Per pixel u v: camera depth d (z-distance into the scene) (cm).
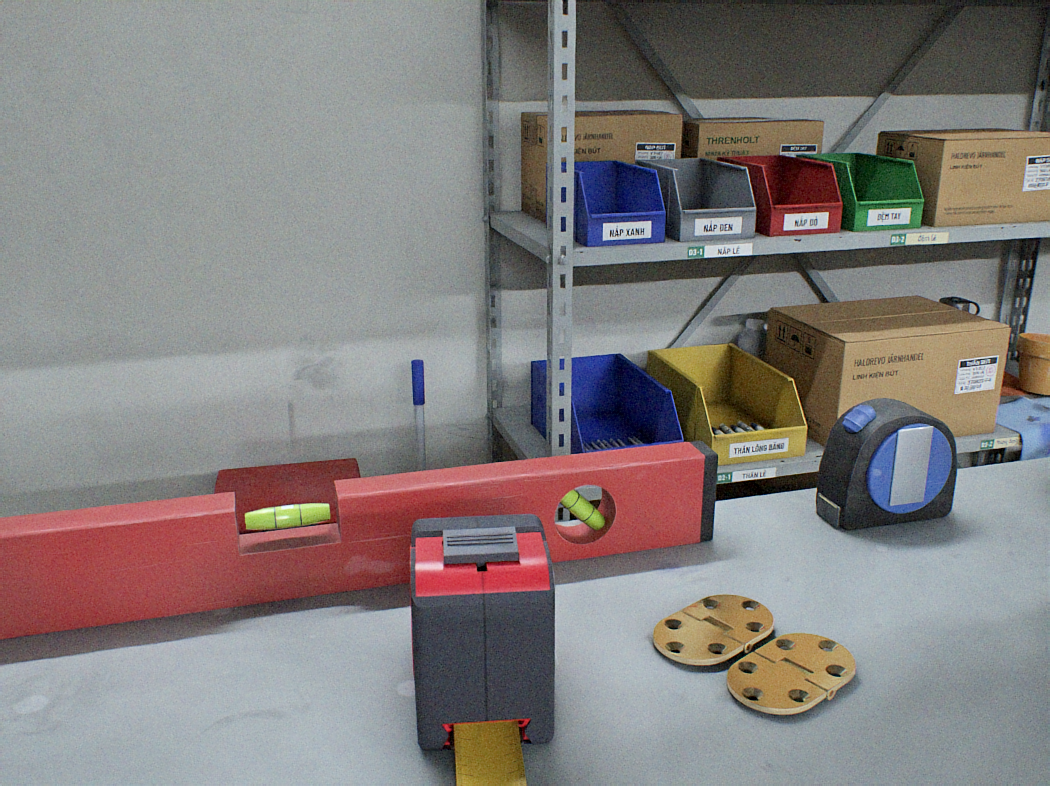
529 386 236.6
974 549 53.6
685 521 53.6
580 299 233.2
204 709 40.7
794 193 203.7
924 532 55.5
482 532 38.3
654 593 49.3
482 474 50.3
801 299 249.9
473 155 215.7
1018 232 198.7
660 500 52.8
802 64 230.3
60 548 44.9
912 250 254.5
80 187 196.1
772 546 54.0
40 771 37.2
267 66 198.7
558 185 168.7
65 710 40.7
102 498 216.6
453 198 217.4
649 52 216.6
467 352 229.5
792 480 231.4
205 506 46.9
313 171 207.4
